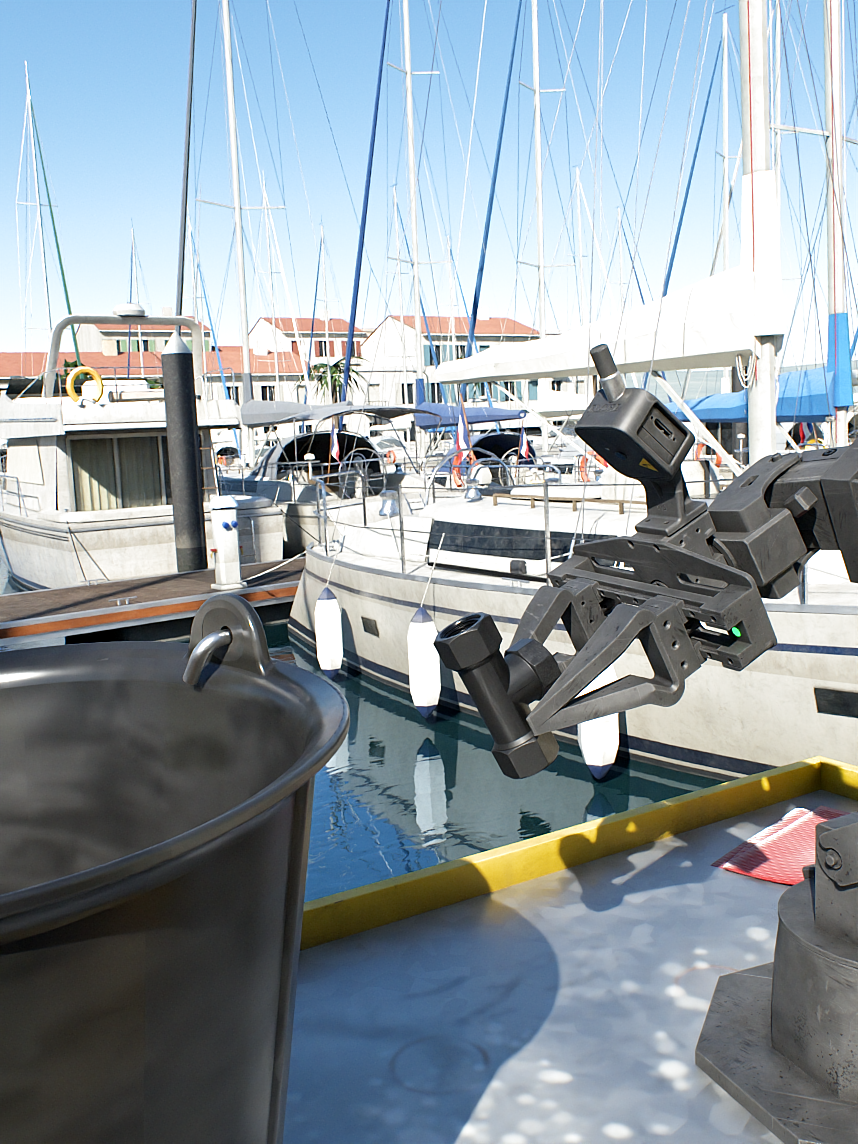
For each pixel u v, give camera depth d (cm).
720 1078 56.7
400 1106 56.7
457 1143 53.5
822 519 57.3
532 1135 53.8
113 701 48.3
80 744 48.6
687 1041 61.4
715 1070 57.1
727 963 70.1
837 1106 53.2
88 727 48.6
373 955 73.5
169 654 47.9
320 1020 65.5
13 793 48.6
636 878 84.0
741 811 96.6
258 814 27.6
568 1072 59.0
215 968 28.8
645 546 56.4
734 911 77.5
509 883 83.6
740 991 64.6
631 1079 58.1
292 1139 54.3
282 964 33.0
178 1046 28.0
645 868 85.8
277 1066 33.7
